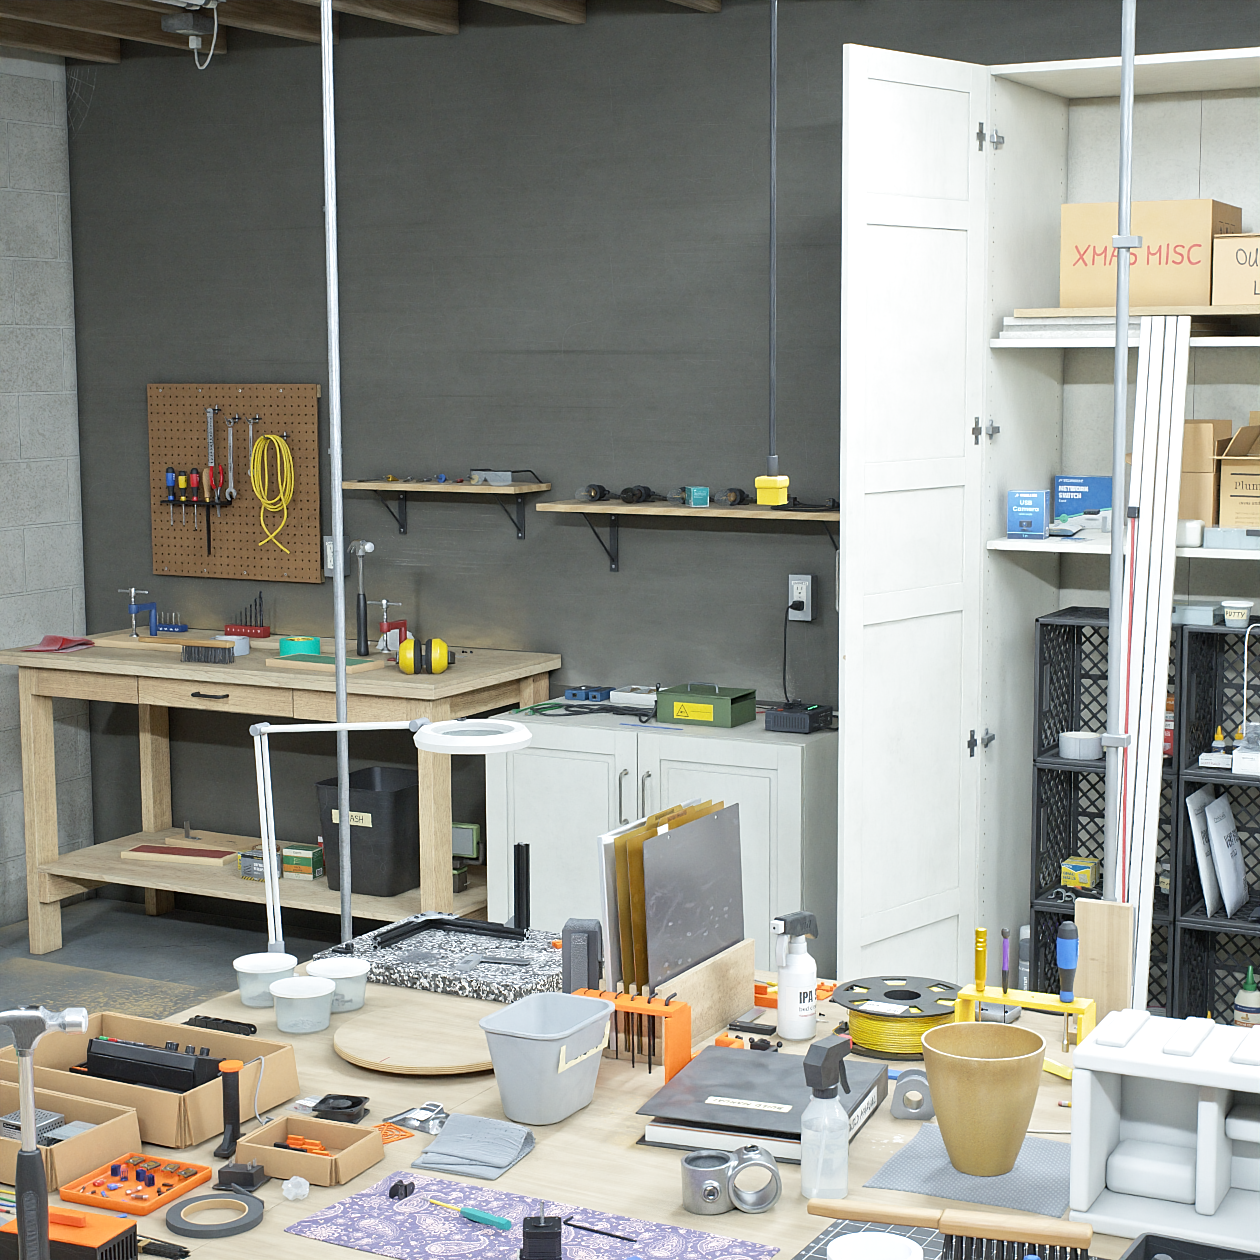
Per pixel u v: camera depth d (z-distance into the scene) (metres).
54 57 6.826
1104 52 5.344
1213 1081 2.417
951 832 5.010
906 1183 2.652
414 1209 2.578
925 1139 2.799
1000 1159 2.661
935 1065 2.654
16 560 6.798
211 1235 2.499
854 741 4.700
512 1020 2.930
